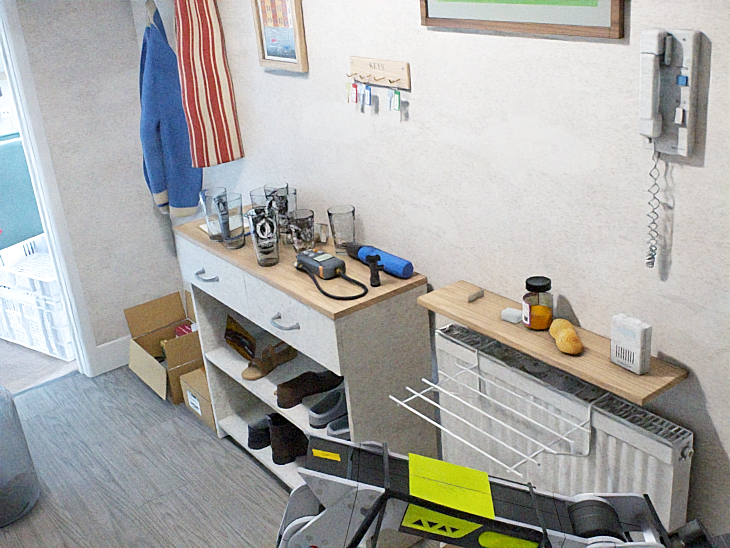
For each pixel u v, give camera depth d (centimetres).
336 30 223.7
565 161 172.6
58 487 289.7
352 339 212.1
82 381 359.5
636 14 148.3
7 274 398.0
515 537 69.4
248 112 278.1
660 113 146.8
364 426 223.0
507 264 196.9
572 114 167.3
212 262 259.2
